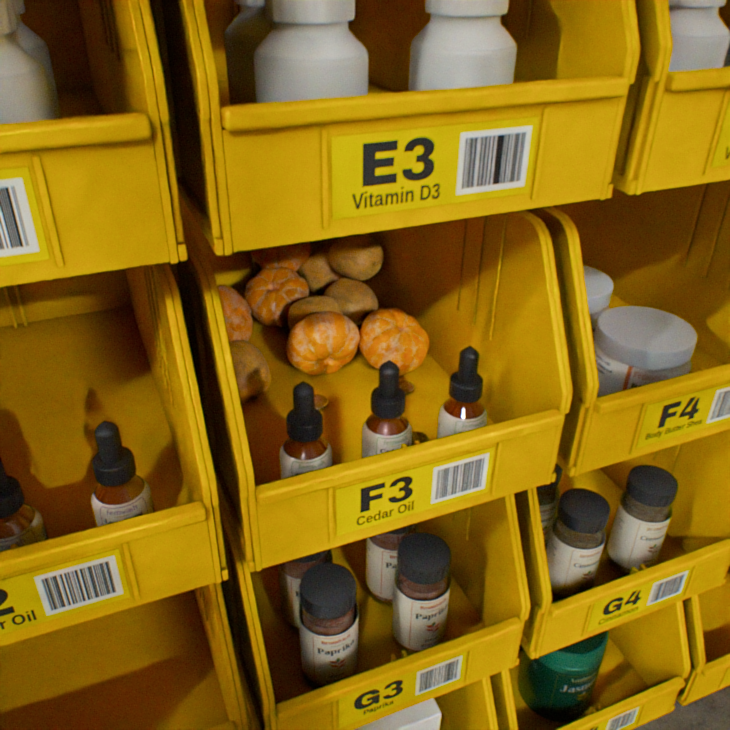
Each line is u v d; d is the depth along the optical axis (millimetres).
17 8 344
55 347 640
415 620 581
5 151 263
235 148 300
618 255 721
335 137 315
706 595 922
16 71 290
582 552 617
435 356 623
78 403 567
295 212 325
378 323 584
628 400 478
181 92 345
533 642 605
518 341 495
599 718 717
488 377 544
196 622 636
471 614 646
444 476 453
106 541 368
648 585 627
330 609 526
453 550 670
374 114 310
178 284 508
